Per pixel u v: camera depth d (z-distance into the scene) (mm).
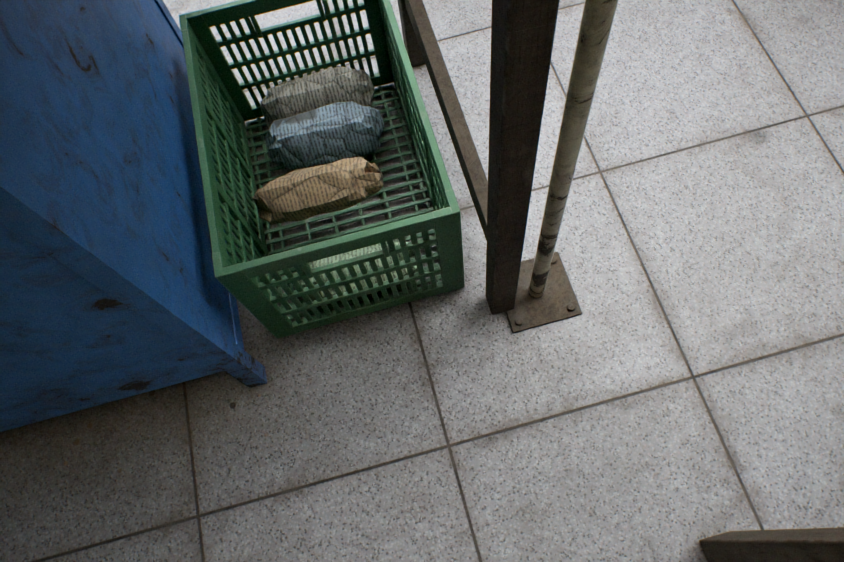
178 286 776
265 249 1120
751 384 981
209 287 895
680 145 1163
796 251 1063
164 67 974
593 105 1214
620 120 1195
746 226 1088
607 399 990
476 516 937
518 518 932
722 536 856
